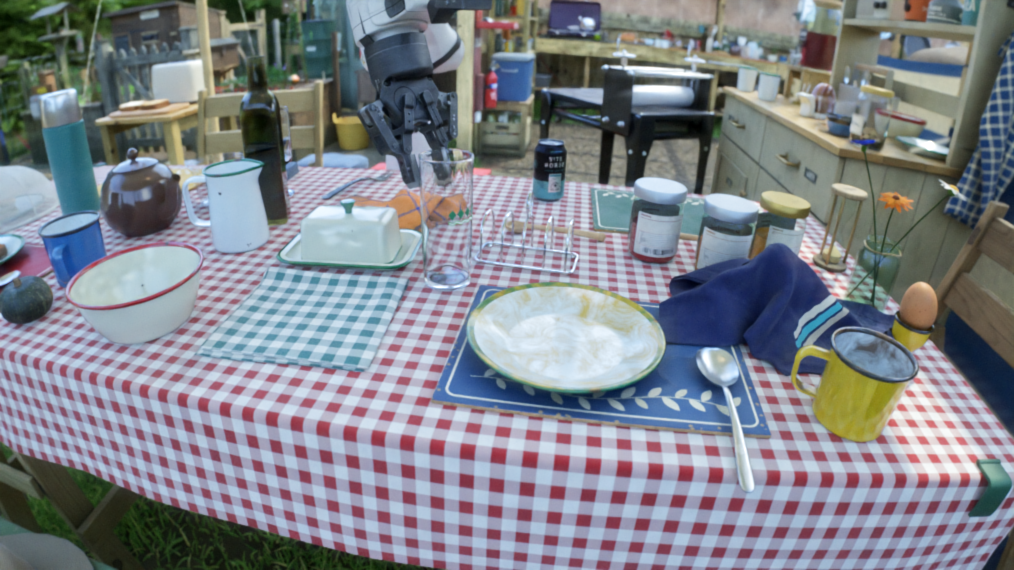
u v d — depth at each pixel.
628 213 0.901
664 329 0.566
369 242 0.677
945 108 1.213
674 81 6.087
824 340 0.562
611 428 0.440
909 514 0.385
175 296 0.506
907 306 0.496
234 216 0.696
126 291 0.574
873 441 0.418
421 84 0.601
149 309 0.484
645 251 0.721
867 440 0.414
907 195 1.089
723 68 5.337
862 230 1.148
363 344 0.529
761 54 5.667
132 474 0.496
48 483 0.728
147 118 1.888
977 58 0.911
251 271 0.673
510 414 0.453
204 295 0.611
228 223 0.697
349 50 5.759
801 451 0.412
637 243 0.726
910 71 1.488
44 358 0.472
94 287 0.535
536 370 0.499
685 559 0.429
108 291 0.554
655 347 0.511
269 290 0.618
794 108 1.638
